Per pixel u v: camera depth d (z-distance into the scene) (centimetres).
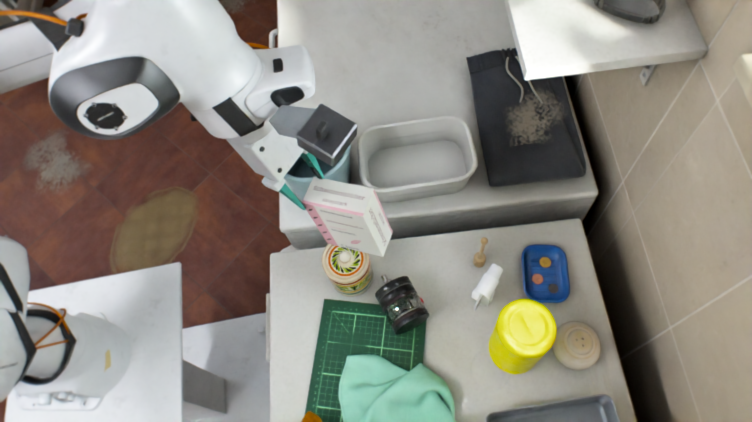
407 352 95.5
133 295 121.9
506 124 111.0
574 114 115.3
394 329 93.3
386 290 94.5
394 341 96.5
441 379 91.2
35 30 59.1
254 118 58.9
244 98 57.1
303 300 101.2
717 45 69.3
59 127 227.8
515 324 75.8
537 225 104.4
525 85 114.5
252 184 209.3
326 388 93.8
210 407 160.7
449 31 127.4
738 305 71.4
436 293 100.0
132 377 114.0
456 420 90.4
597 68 72.6
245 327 184.0
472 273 101.2
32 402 112.4
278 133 59.6
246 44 58.7
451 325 97.3
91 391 108.9
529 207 109.9
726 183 70.9
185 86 54.5
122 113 52.8
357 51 126.8
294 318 99.9
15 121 230.9
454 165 111.4
